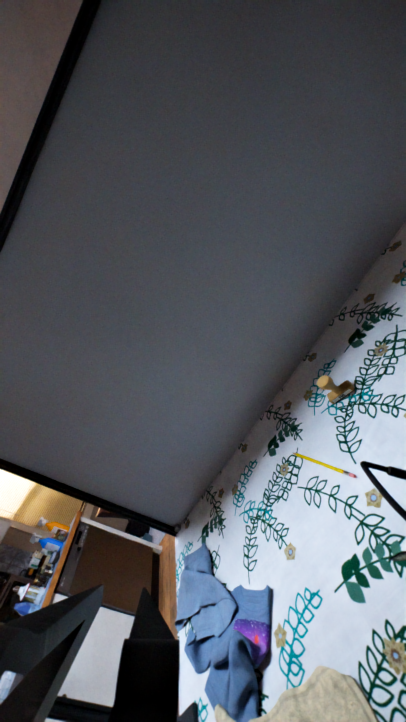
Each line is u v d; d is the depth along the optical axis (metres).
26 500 3.111
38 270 0.684
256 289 0.744
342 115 0.637
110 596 2.101
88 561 2.236
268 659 0.470
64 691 1.548
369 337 0.632
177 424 0.853
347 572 0.429
